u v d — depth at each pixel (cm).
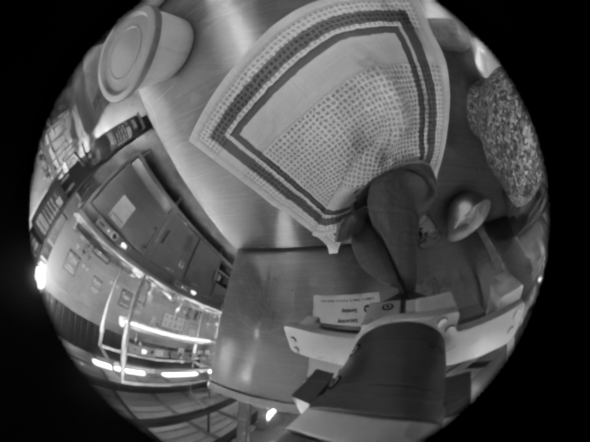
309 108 12.4
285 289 26.6
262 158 17.0
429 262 22.2
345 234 23.0
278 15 5.2
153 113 11.6
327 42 7.1
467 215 15.8
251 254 33.5
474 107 5.3
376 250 15.6
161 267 103.2
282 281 27.8
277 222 25.8
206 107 12.2
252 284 28.4
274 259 31.6
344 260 28.1
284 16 5.3
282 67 9.5
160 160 105.3
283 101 12.0
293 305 24.2
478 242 18.8
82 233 42.1
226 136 14.9
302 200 21.4
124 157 96.9
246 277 29.7
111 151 42.6
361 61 7.4
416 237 13.5
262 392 13.5
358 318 20.1
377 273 14.3
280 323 22.3
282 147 15.8
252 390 13.8
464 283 15.6
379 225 14.7
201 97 11.4
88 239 47.9
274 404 11.5
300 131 14.3
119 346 114.6
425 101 8.8
